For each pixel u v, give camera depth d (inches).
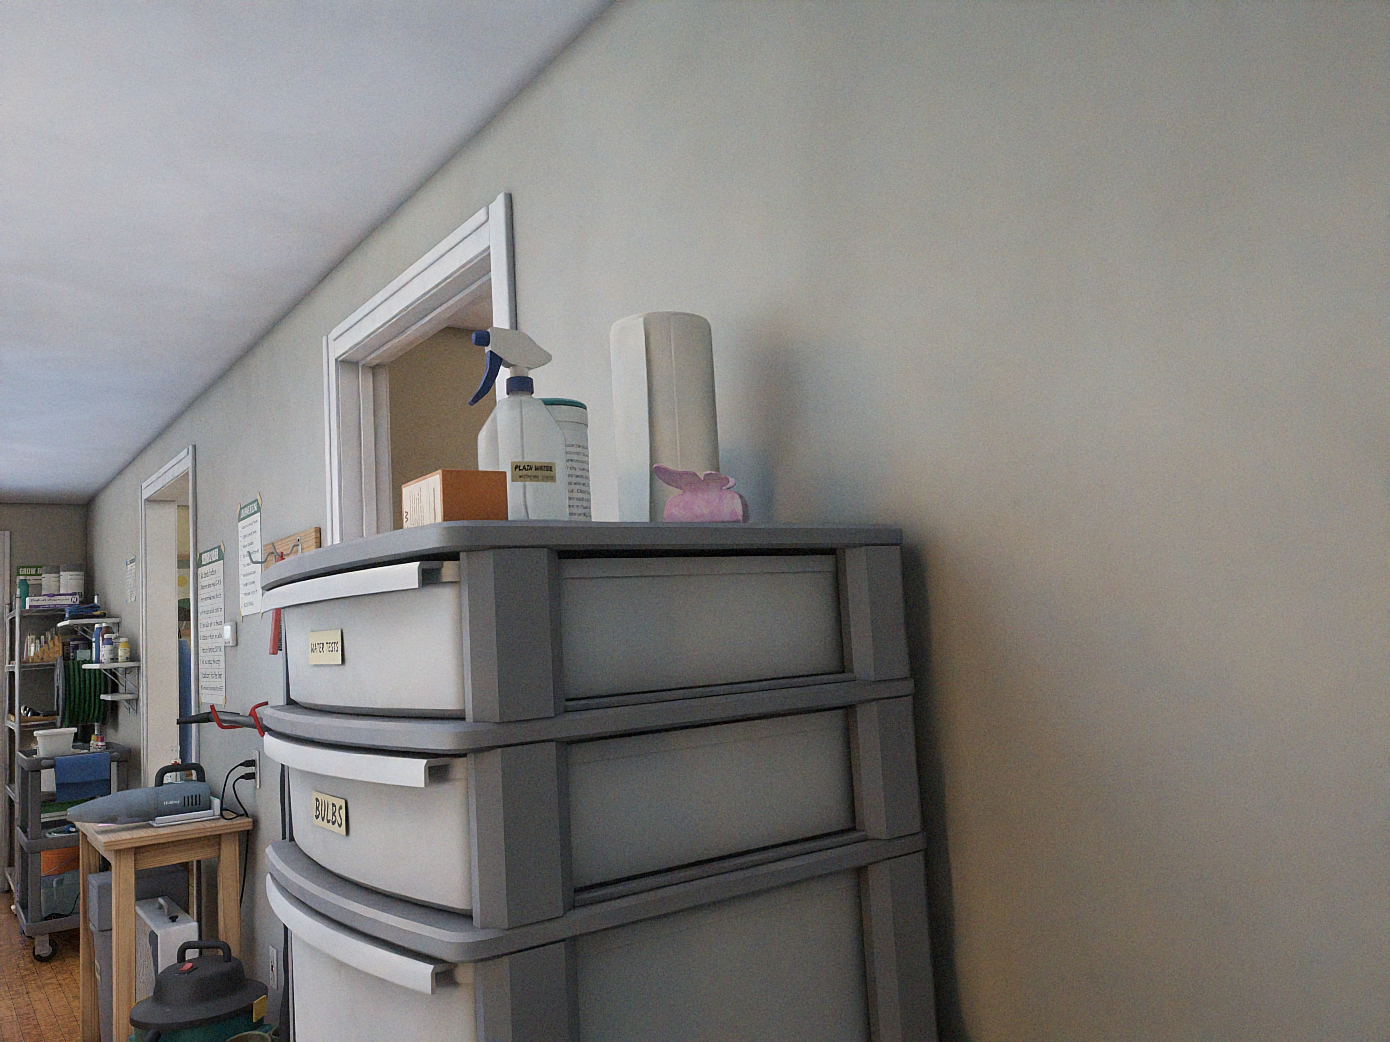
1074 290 39.91
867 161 48.69
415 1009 34.72
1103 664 38.76
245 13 65.47
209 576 155.66
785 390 53.11
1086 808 39.25
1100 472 38.95
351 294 106.38
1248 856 34.49
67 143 80.58
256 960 132.58
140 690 200.90
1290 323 33.62
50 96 73.74
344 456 108.38
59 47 67.92
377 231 100.55
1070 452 39.97
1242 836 34.65
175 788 132.26
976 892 43.26
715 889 36.96
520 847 32.98
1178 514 36.52
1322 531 32.78
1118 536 38.33
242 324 127.83
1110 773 38.49
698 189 59.22
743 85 56.09
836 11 50.45
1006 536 42.27
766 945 39.44
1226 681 35.13
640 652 37.80
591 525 35.78
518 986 32.43
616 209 66.16
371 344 103.96
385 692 36.96
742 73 56.17
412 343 104.46
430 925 33.15
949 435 44.65
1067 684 39.96
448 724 32.85
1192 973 35.95
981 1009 42.99
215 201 92.51
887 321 47.58
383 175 89.32
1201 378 35.92
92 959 147.00
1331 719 32.52
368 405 110.00
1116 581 38.38
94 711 221.76
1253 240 34.58
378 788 36.89
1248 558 34.59
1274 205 34.05
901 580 44.29
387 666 36.84
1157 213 37.27
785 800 40.84
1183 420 36.42
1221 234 35.43
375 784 37.05
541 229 74.09
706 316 58.49
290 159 85.39
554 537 34.86
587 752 35.85
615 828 36.40
